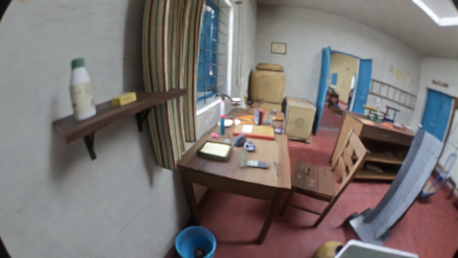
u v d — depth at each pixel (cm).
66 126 16.5
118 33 33.1
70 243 16.6
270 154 91.9
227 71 161.8
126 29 35.5
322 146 252.9
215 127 129.9
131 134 49.9
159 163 59.5
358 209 111.2
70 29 16.0
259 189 72.4
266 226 83.1
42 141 15.3
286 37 279.6
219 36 147.2
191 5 52.6
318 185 103.5
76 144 26.9
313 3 199.1
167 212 77.4
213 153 86.7
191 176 83.6
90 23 21.5
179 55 53.5
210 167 78.2
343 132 170.0
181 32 49.1
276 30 279.3
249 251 90.4
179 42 51.2
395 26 118.2
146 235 57.2
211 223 115.8
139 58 46.2
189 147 98.5
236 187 76.3
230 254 87.9
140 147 55.5
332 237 90.1
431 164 29.8
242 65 210.9
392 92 225.8
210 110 124.4
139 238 51.7
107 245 32.3
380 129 112.9
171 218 81.7
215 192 153.1
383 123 122.4
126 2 29.7
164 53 40.7
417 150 46.1
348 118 158.6
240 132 114.6
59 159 20.8
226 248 93.0
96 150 34.5
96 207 32.3
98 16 22.8
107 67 33.8
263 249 91.5
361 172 151.9
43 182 14.1
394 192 62.6
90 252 23.1
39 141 14.2
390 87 224.3
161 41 38.4
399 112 231.8
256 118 134.0
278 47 294.2
